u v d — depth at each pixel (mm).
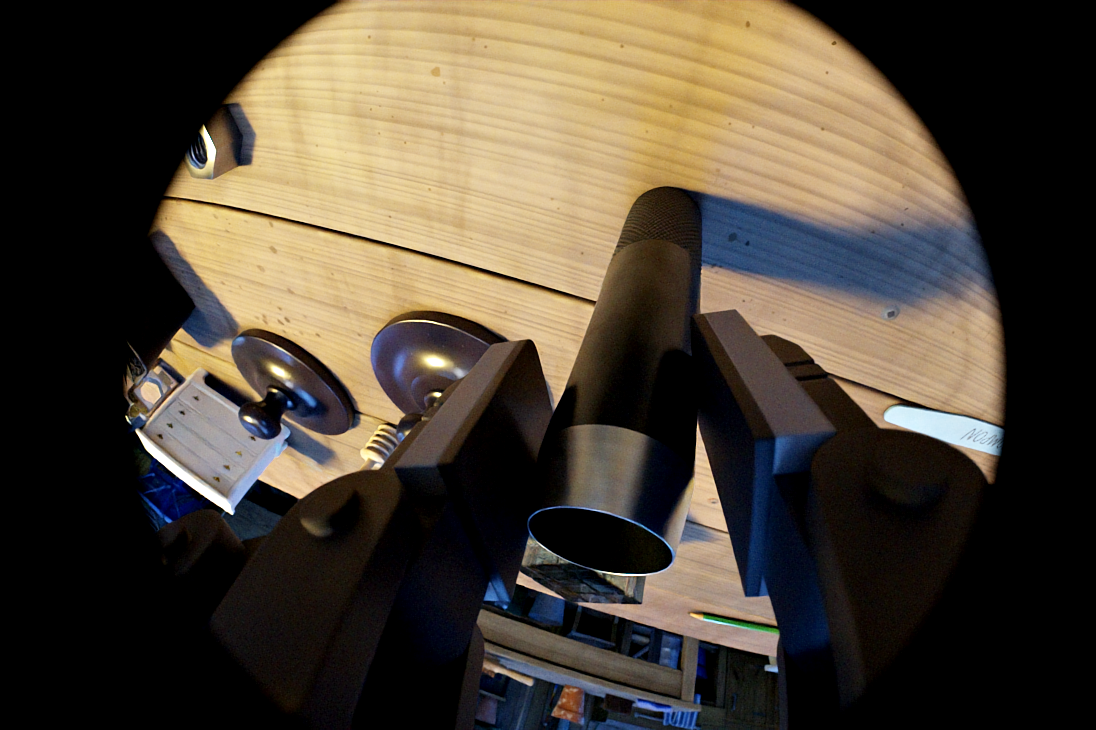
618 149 115
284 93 124
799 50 83
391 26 102
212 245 194
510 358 59
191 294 234
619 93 104
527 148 121
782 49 85
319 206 158
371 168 139
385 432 271
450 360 192
